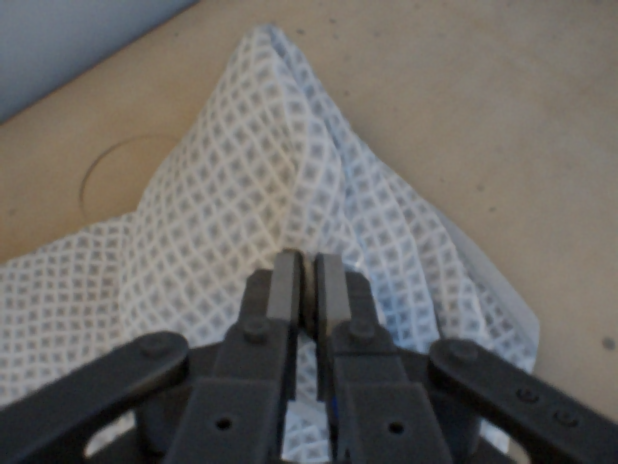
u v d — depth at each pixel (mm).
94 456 93
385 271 157
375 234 153
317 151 124
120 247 210
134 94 263
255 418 70
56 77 277
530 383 86
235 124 137
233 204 144
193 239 148
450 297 158
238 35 278
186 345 94
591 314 189
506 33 262
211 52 273
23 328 196
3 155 250
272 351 93
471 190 219
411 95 247
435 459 64
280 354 92
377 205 152
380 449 65
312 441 171
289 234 136
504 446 159
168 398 90
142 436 94
